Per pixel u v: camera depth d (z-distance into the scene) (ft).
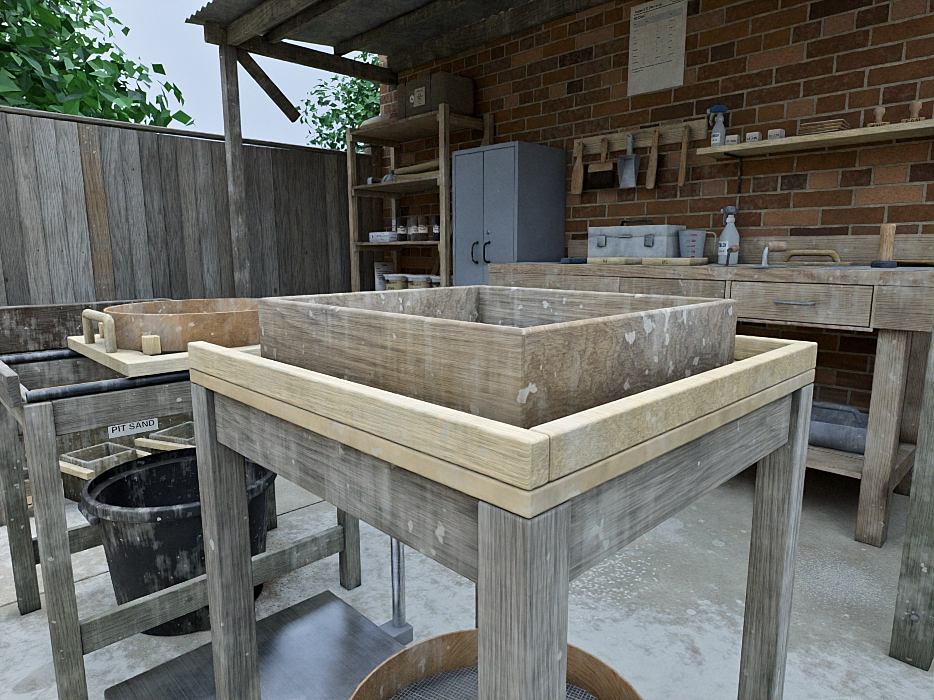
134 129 11.115
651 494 1.615
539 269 8.964
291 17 11.208
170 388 4.228
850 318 6.158
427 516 1.476
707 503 7.407
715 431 1.867
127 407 4.048
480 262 11.071
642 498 1.581
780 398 2.262
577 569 1.398
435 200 13.780
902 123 6.972
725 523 6.864
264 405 1.983
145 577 4.702
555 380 1.579
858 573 5.799
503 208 10.515
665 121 9.668
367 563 5.999
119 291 11.188
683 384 1.654
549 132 11.302
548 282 8.873
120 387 4.016
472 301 3.308
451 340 1.653
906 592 4.476
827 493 7.705
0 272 9.910
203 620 4.912
